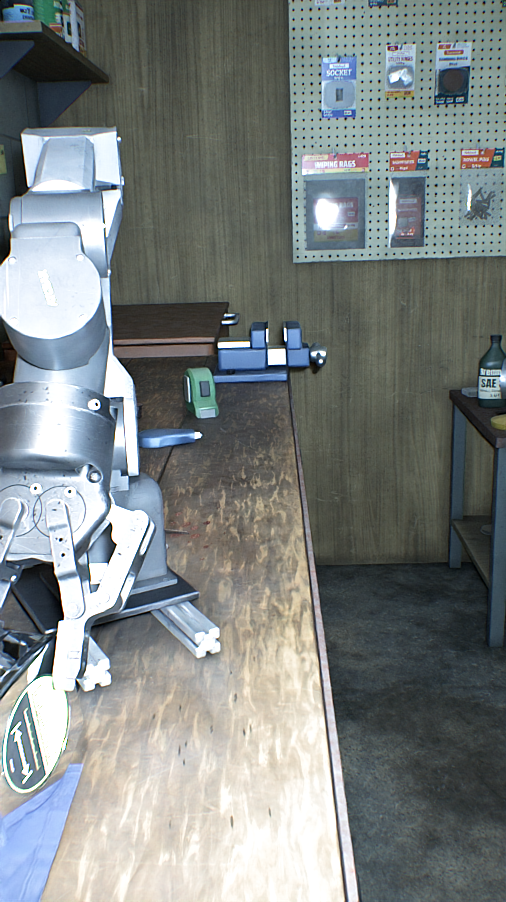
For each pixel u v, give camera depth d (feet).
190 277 9.195
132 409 2.217
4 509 1.652
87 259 1.575
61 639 1.600
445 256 9.017
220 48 8.578
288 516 3.110
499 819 5.854
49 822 1.579
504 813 5.910
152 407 4.904
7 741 1.489
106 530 2.249
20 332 1.526
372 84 8.574
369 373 9.447
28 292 1.546
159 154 8.861
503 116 8.635
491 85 8.559
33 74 7.921
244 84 8.665
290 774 1.701
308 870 1.454
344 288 9.201
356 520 9.917
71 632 1.615
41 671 1.576
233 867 1.466
